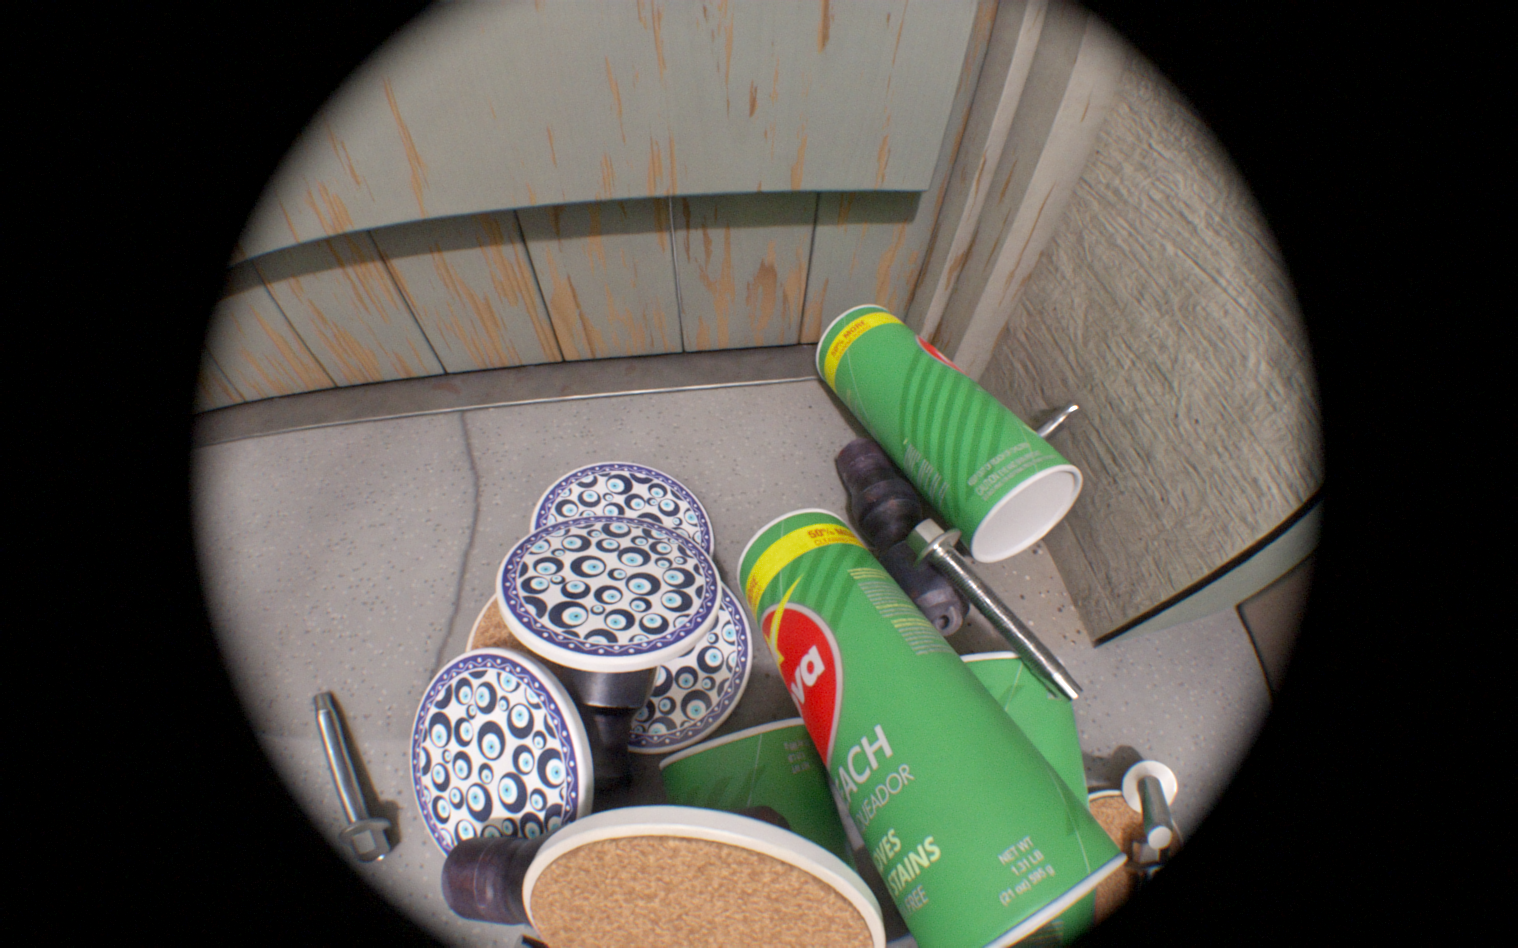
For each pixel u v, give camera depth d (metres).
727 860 0.103
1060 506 0.251
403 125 0.207
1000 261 0.279
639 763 0.229
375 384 0.361
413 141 0.214
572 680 0.200
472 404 0.352
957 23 0.207
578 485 0.276
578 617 0.195
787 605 0.206
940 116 0.245
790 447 0.344
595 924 0.114
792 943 0.110
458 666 0.202
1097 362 0.248
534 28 0.187
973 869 0.115
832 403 0.370
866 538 0.305
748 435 0.349
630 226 0.296
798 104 0.234
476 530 0.297
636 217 0.292
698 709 0.237
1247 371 0.166
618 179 0.251
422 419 0.347
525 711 0.186
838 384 0.330
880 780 0.144
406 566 0.281
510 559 0.214
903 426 0.272
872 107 0.239
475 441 0.337
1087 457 0.263
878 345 0.304
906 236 0.329
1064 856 0.110
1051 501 0.243
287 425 0.335
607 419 0.353
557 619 0.191
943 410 0.256
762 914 0.107
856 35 0.210
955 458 0.242
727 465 0.333
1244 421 0.170
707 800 0.170
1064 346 0.271
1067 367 0.271
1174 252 0.192
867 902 0.106
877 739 0.151
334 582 0.271
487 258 0.295
